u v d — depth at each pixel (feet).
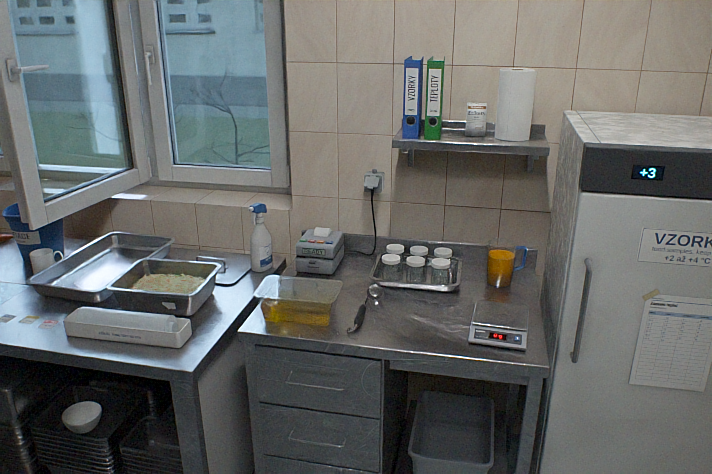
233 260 7.834
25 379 6.875
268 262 7.591
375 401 6.008
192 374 5.514
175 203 8.456
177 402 5.707
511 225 7.497
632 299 5.371
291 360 6.052
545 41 6.642
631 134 5.450
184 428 5.812
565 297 5.536
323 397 6.133
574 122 5.993
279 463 6.603
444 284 6.762
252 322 6.224
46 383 7.193
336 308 6.510
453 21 6.781
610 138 5.279
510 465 8.181
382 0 6.867
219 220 8.398
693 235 5.046
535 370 5.479
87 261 7.767
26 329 6.200
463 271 7.400
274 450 6.549
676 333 5.391
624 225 5.148
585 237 5.262
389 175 7.613
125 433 6.832
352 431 6.212
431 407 7.962
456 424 7.949
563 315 5.592
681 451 5.817
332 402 6.131
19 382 6.790
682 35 6.312
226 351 6.350
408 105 6.506
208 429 6.040
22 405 6.808
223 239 8.495
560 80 6.756
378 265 7.347
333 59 7.237
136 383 7.511
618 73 6.593
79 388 7.366
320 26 7.128
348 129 7.513
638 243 5.177
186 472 6.033
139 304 6.453
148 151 8.993
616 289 5.370
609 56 6.551
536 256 7.410
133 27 8.333
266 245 7.486
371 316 6.341
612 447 5.971
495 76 6.897
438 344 5.815
